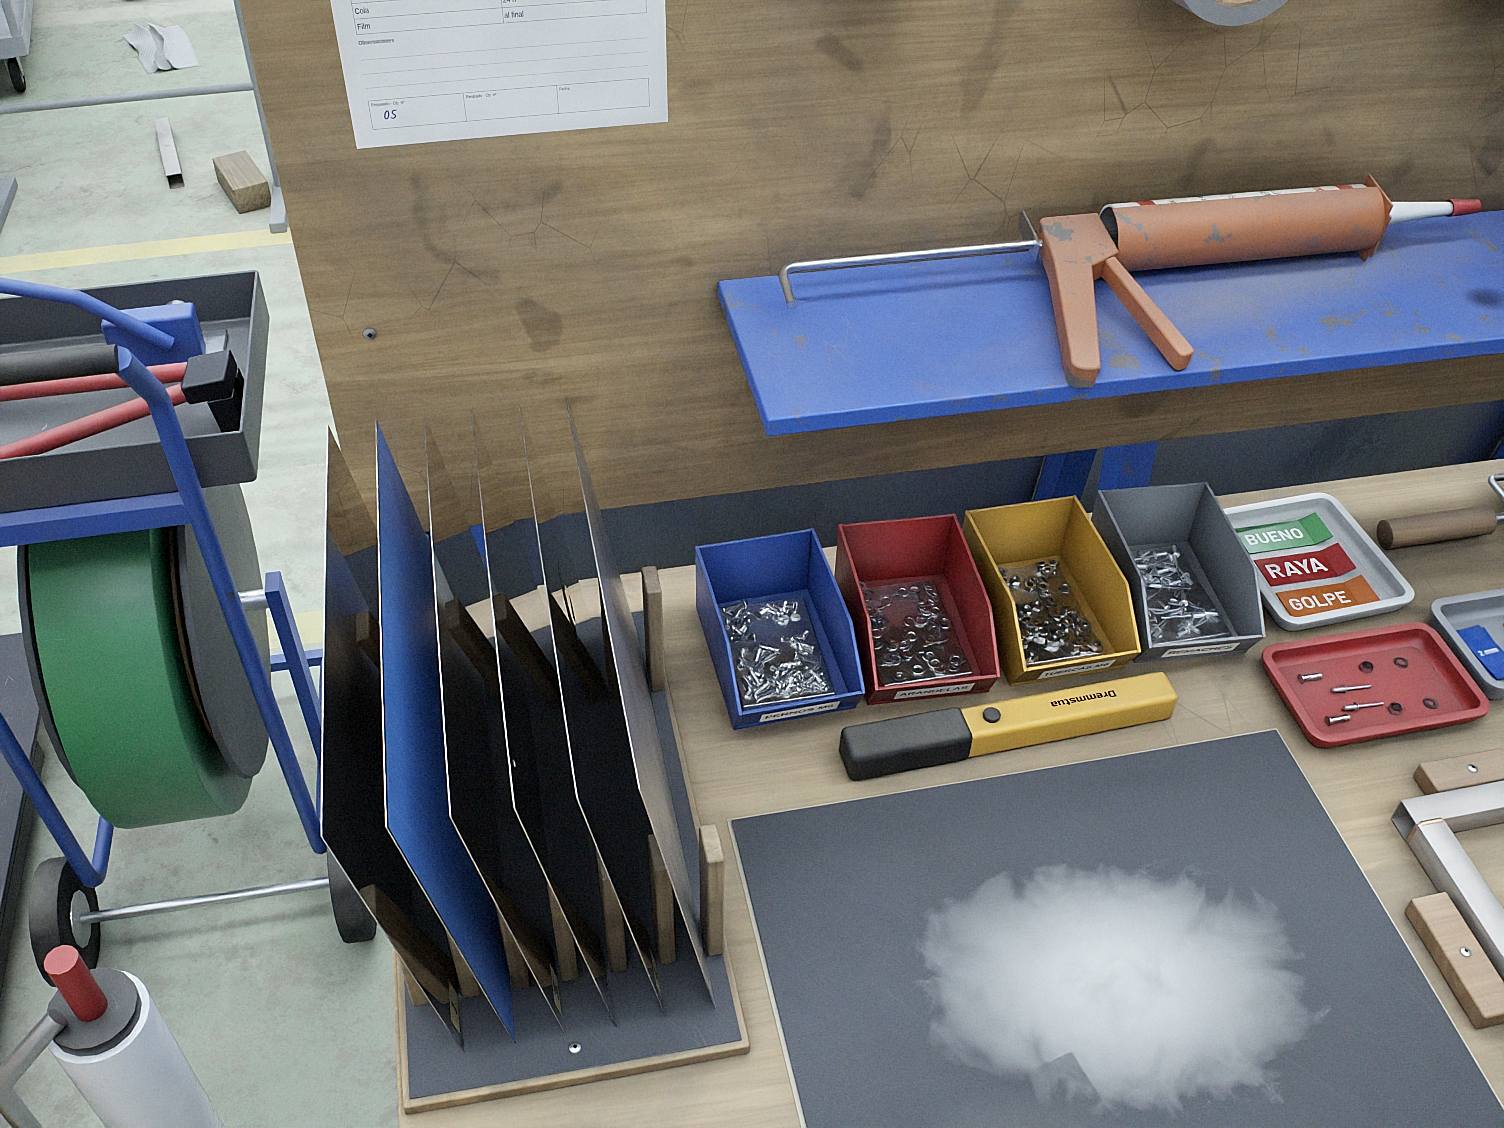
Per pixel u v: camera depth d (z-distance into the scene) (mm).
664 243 1014
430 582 1038
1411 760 1120
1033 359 976
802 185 1004
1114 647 1198
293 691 2340
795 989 961
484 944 901
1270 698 1167
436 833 846
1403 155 1093
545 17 882
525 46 892
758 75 939
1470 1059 925
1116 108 1013
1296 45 1006
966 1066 921
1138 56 987
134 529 1488
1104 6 955
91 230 3430
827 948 985
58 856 2089
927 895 1018
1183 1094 908
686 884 967
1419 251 1097
